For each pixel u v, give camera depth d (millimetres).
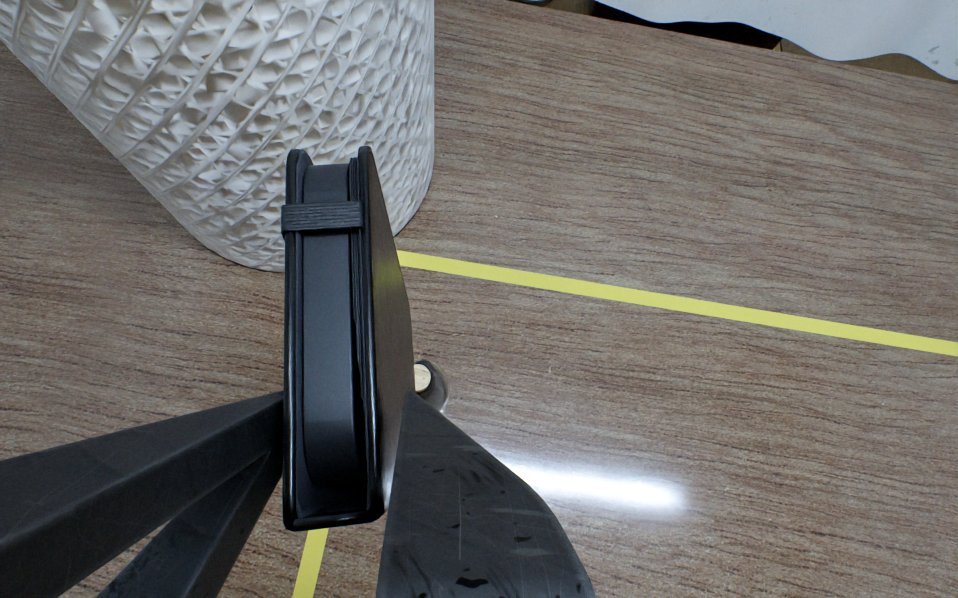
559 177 462
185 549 83
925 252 473
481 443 374
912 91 544
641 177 471
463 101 481
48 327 372
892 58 1772
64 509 54
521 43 513
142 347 374
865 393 418
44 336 370
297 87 233
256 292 397
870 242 471
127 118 236
